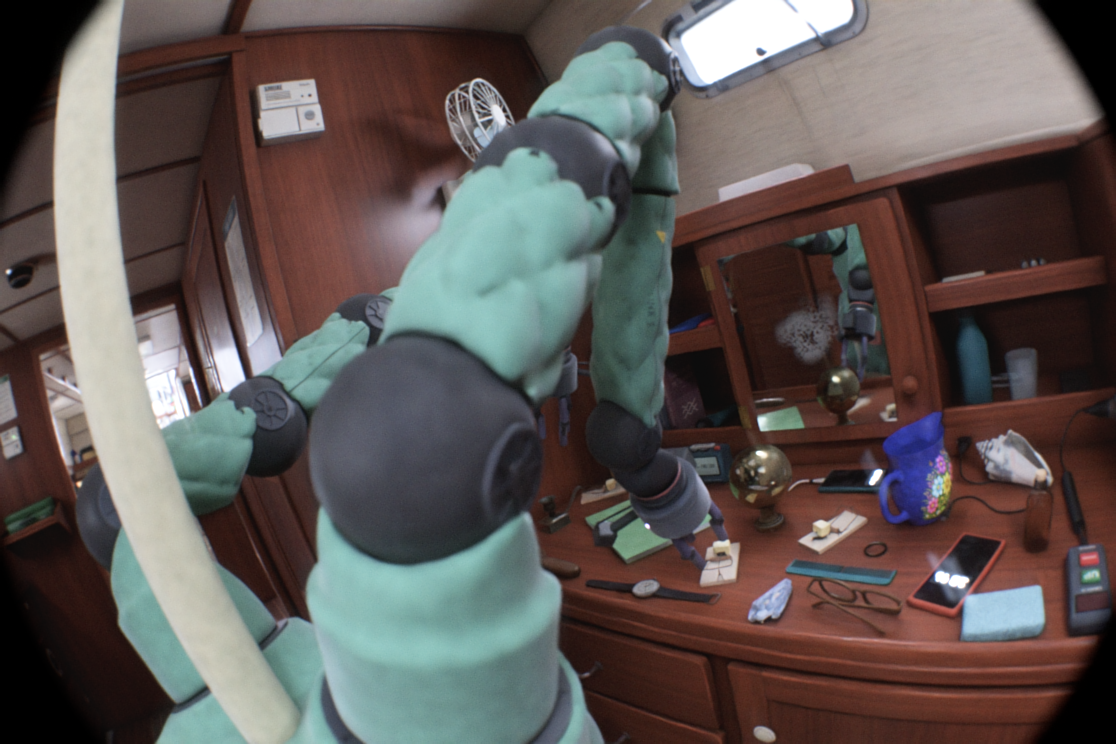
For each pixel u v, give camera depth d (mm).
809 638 477
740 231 920
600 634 722
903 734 404
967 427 713
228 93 766
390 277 977
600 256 321
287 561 1840
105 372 225
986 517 544
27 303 1229
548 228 276
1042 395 668
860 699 435
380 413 216
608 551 901
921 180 680
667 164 457
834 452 917
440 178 1068
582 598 734
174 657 296
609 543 639
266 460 470
